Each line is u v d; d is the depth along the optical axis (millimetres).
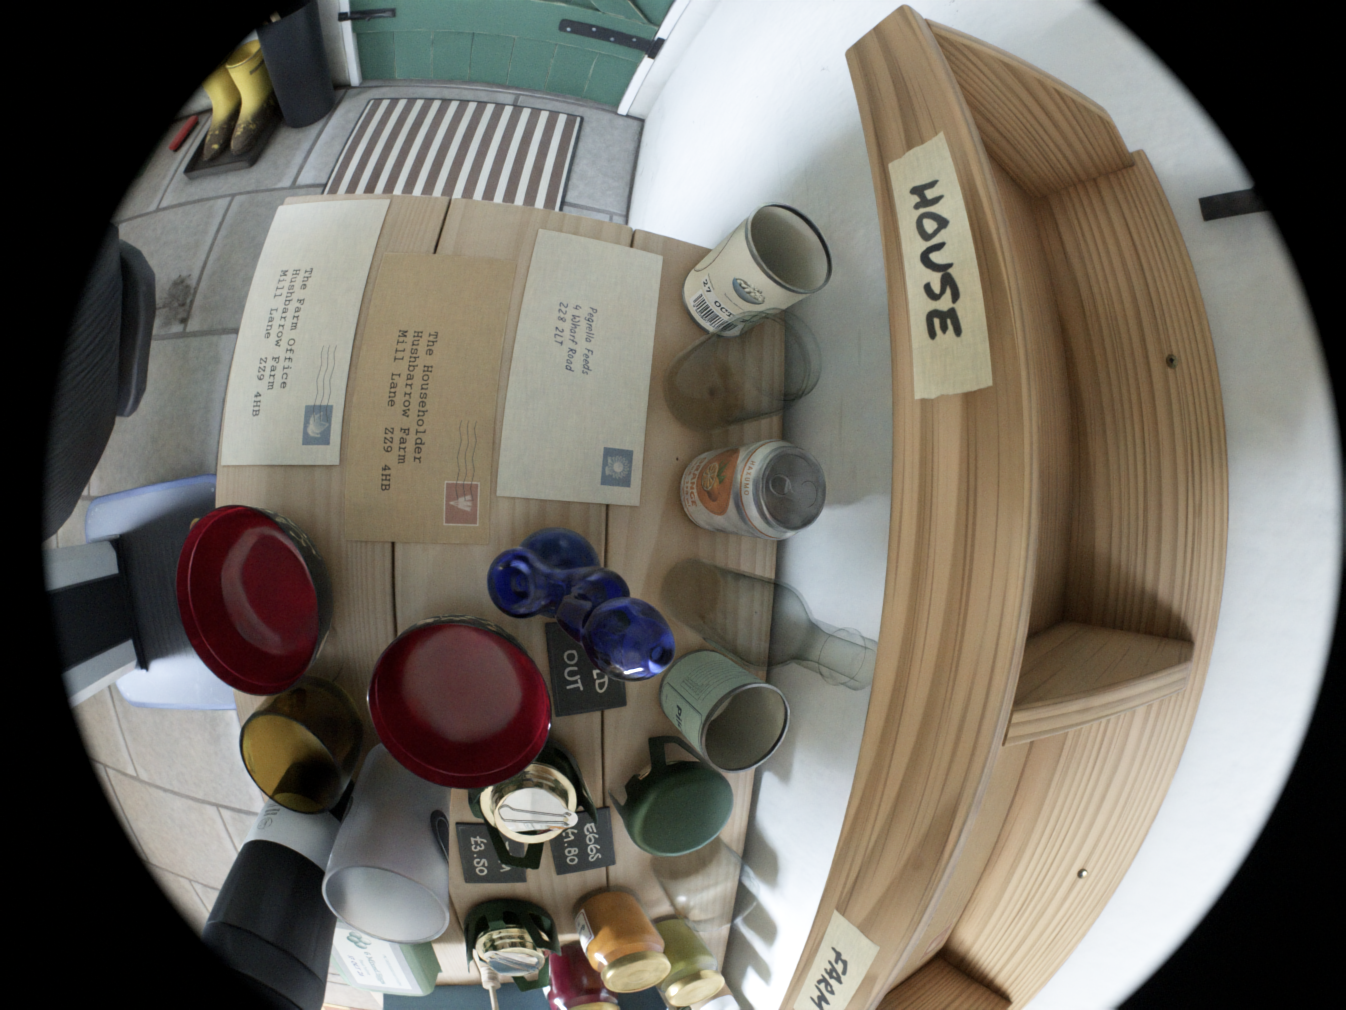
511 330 295
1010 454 81
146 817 381
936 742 91
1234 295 76
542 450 308
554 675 313
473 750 256
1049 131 109
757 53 458
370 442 253
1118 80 82
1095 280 141
